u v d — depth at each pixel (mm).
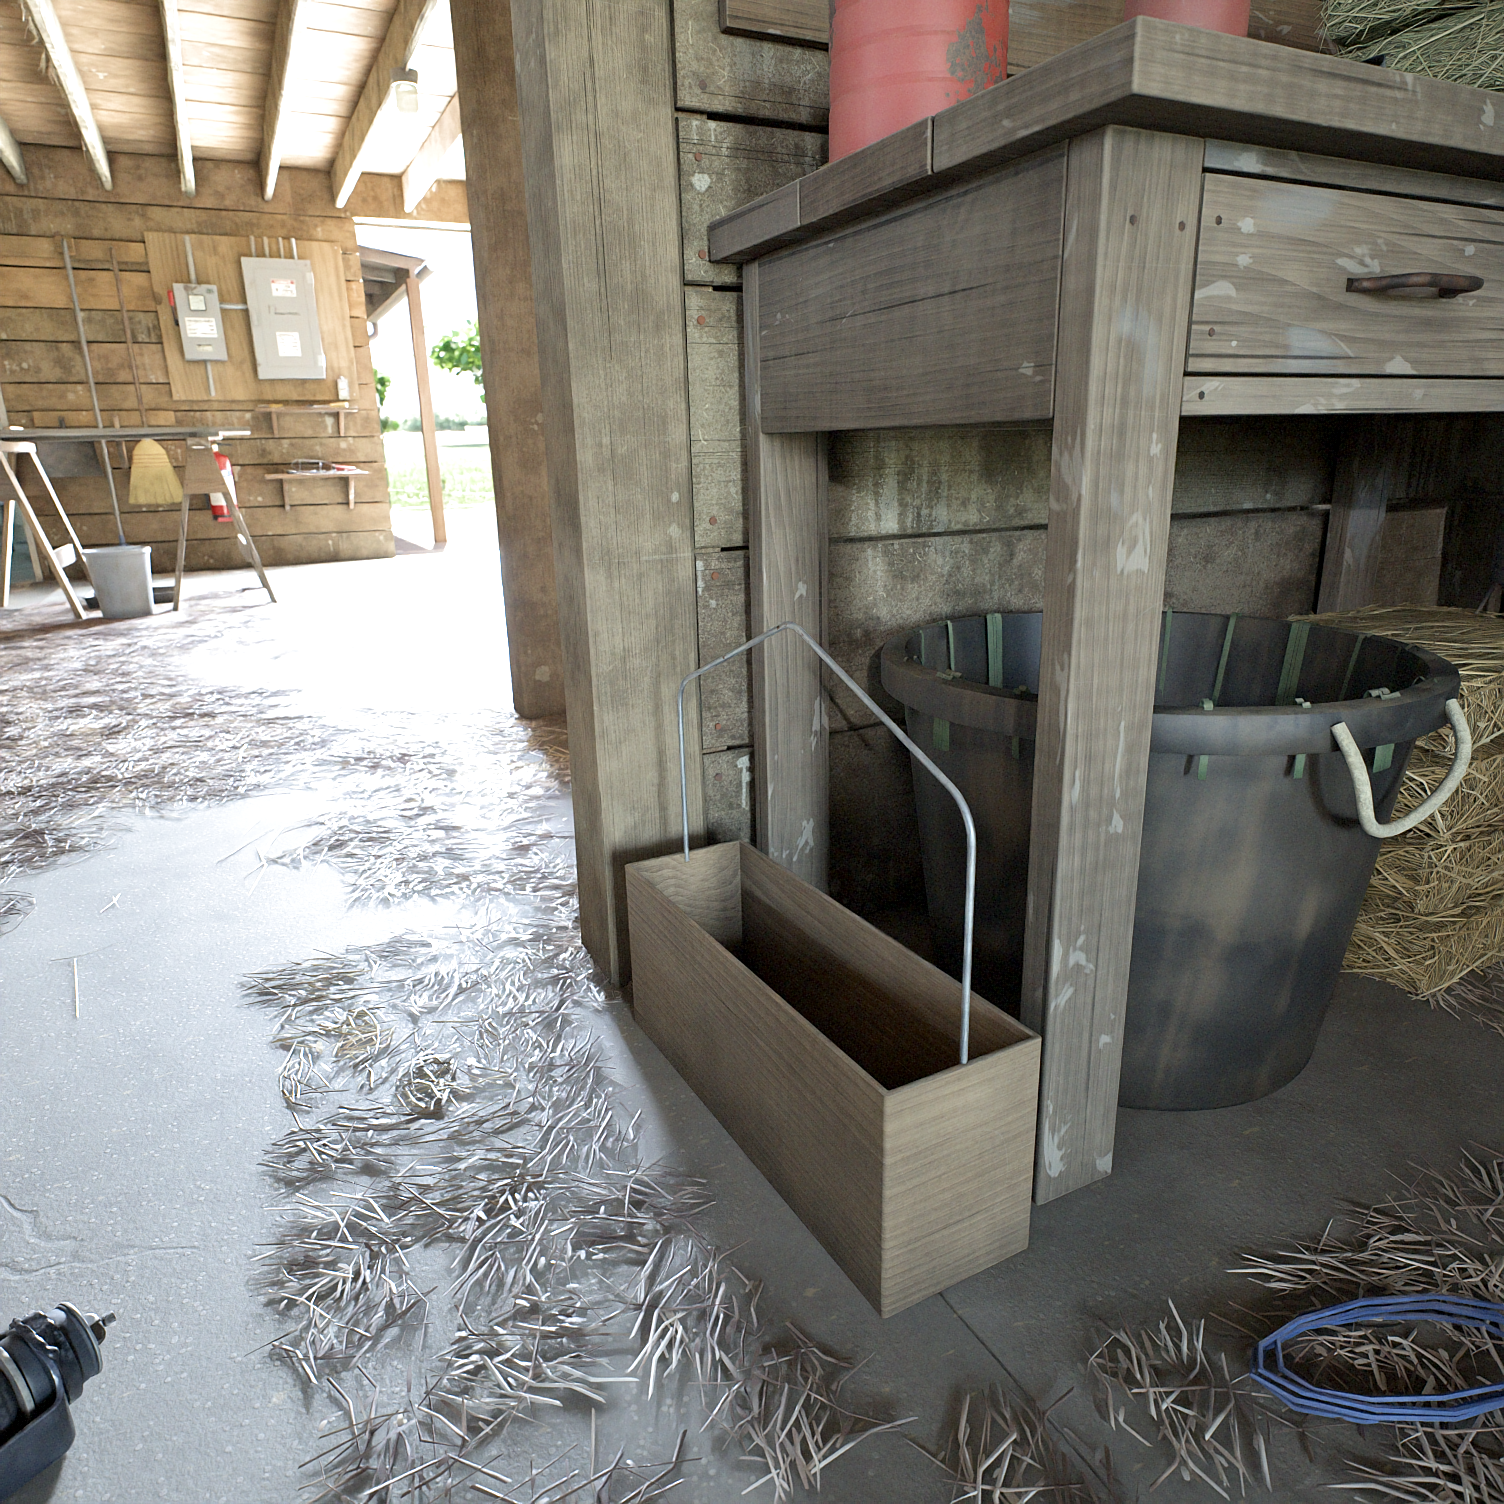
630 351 1097
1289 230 748
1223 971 945
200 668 3331
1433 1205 881
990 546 1390
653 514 1153
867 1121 757
